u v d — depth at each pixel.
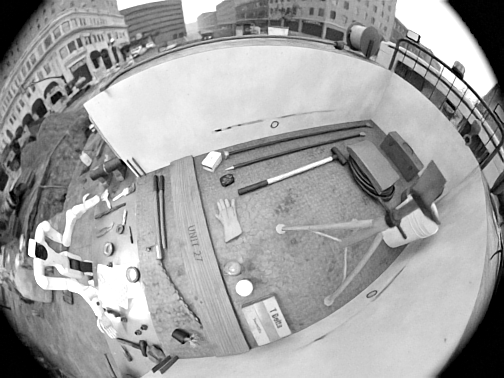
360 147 1.014
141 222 0.898
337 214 0.890
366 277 0.653
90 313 0.954
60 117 3.843
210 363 0.403
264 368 0.310
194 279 0.692
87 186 2.143
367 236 0.426
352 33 0.772
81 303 0.993
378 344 0.171
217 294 0.653
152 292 0.664
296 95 0.995
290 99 1.014
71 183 2.222
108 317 0.546
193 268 0.724
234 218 0.883
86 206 0.872
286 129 1.270
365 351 0.179
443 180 0.179
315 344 0.368
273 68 0.776
